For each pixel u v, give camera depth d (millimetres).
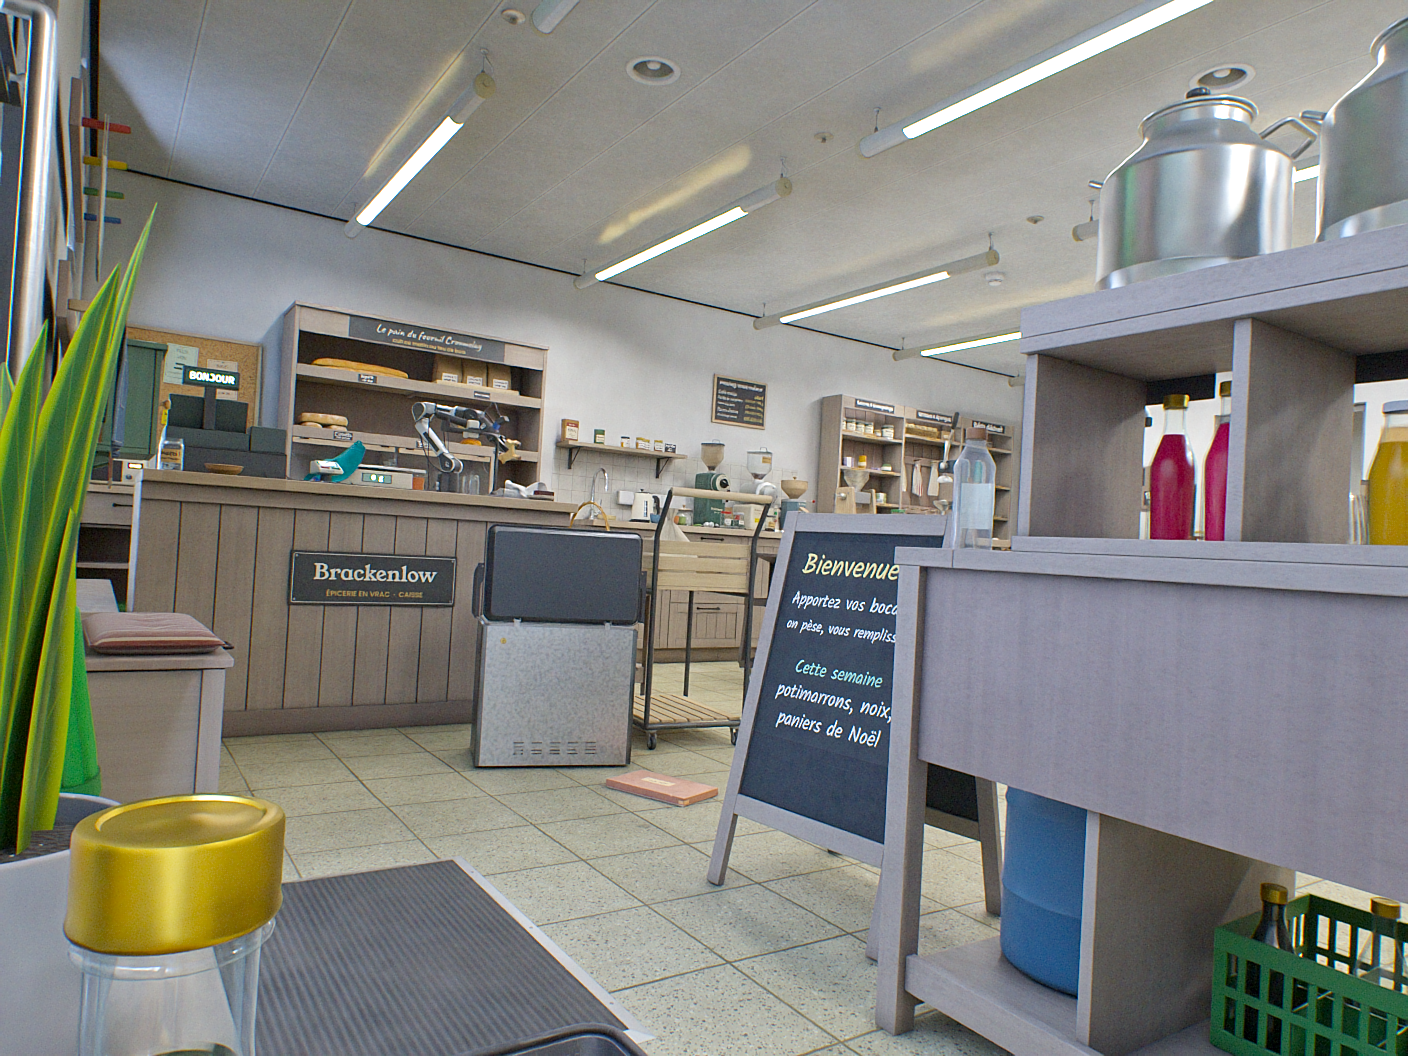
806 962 1709
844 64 3347
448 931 1740
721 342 6852
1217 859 1399
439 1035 1377
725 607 6168
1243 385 1086
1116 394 1435
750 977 1636
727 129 3918
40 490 484
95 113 4224
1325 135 1085
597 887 2022
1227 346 1227
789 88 3542
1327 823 990
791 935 1826
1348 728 979
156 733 2010
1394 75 993
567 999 1508
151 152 4517
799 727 2028
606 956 1687
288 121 4083
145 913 149
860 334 7384
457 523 3689
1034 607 1311
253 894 160
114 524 4720
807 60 3334
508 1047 892
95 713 1948
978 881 2199
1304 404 1158
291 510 3342
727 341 6882
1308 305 1025
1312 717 1008
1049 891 1454
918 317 6768
